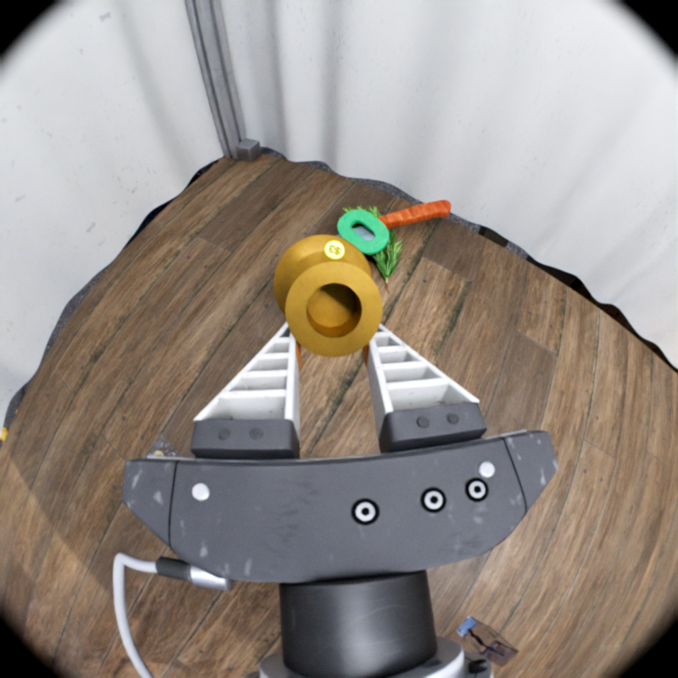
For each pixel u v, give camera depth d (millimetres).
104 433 323
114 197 388
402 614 55
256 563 67
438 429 102
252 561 67
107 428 326
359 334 132
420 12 217
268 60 361
